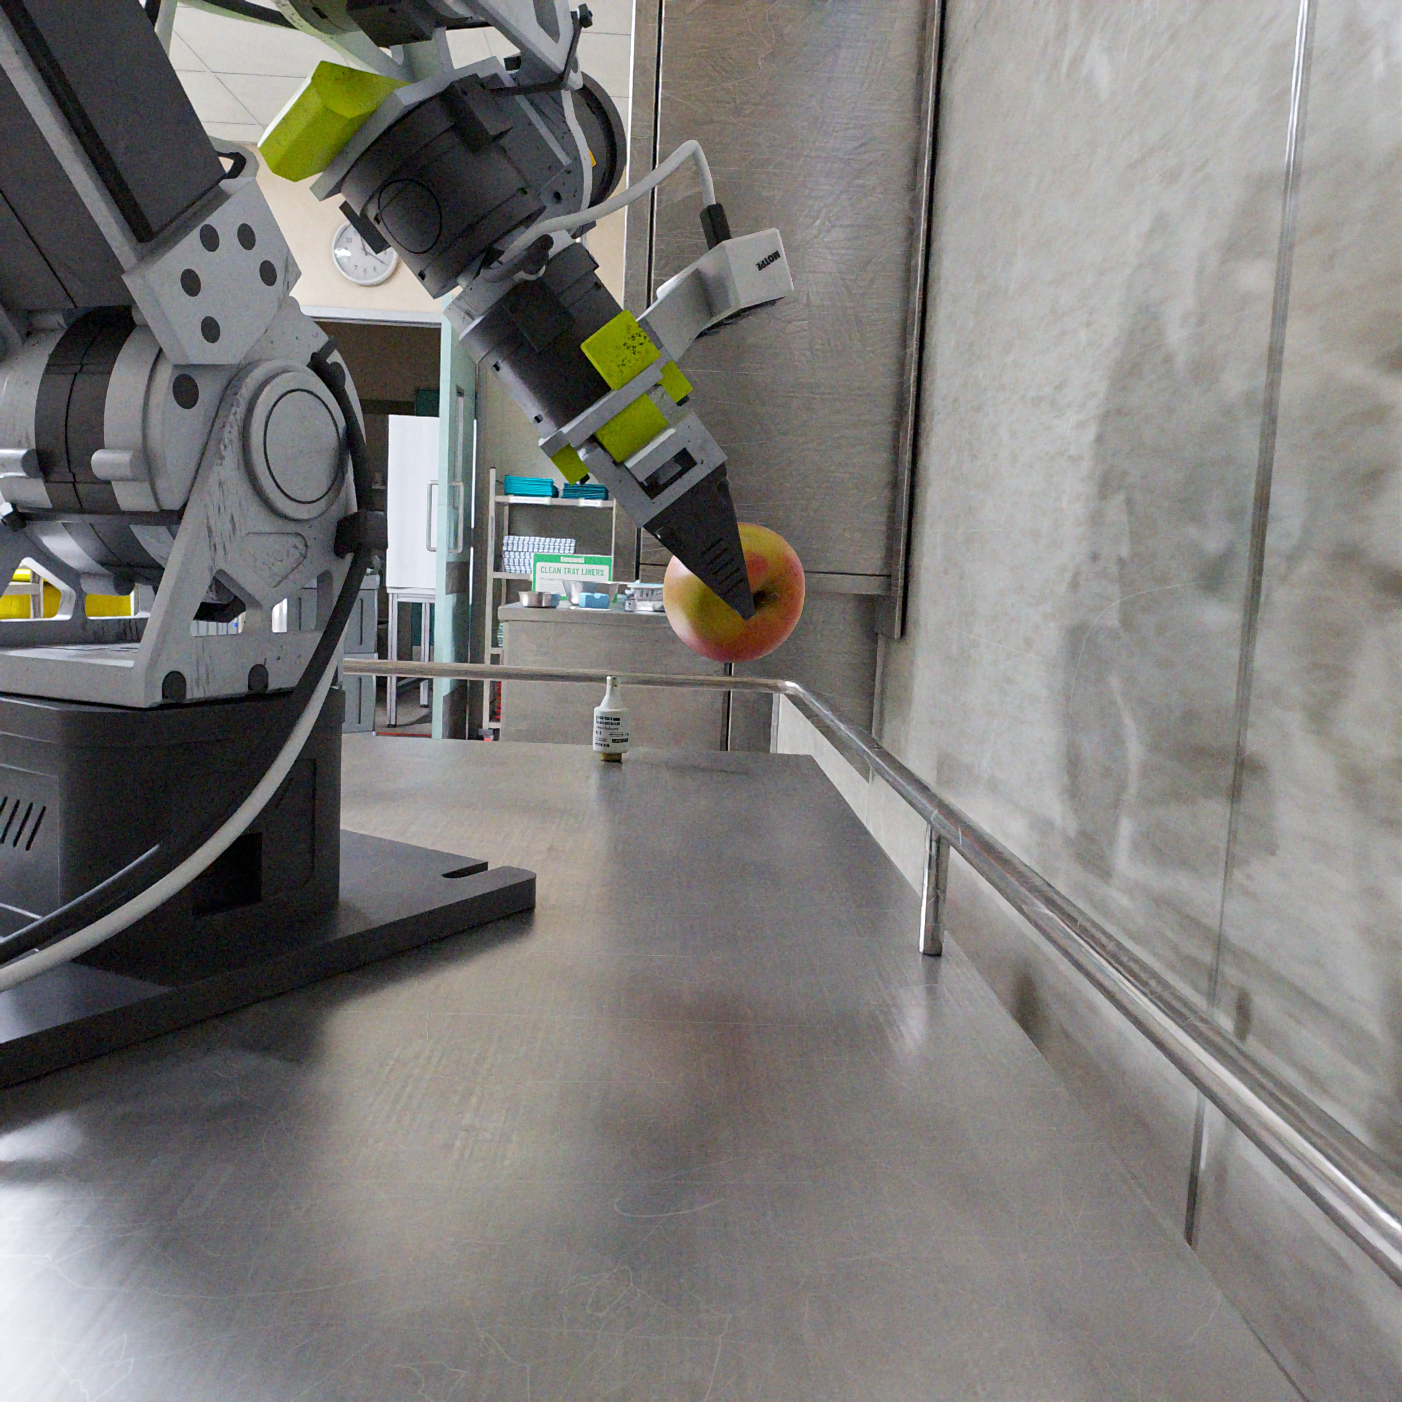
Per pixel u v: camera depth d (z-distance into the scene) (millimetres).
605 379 440
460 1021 305
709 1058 289
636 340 418
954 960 372
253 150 5822
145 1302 187
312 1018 302
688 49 826
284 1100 257
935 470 771
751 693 2757
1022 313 593
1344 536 304
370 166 430
